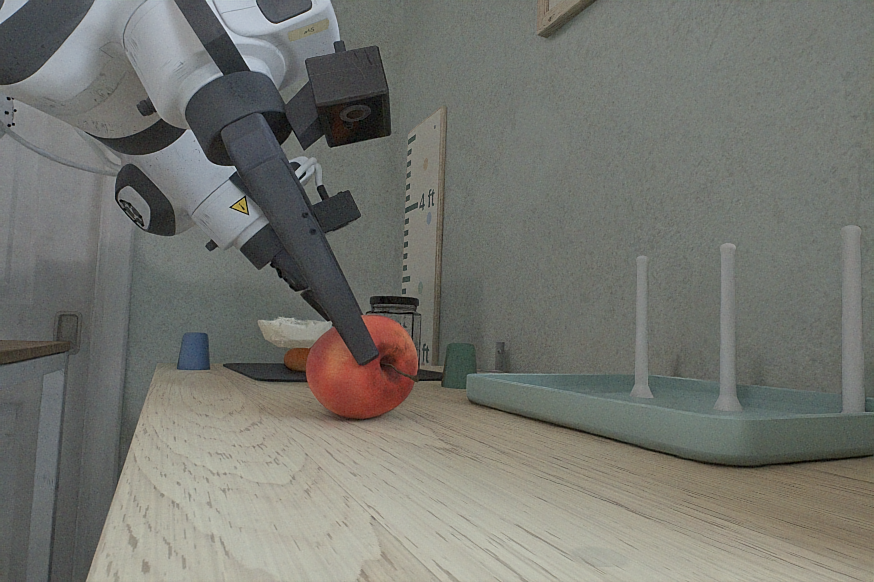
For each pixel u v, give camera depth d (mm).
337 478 209
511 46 923
